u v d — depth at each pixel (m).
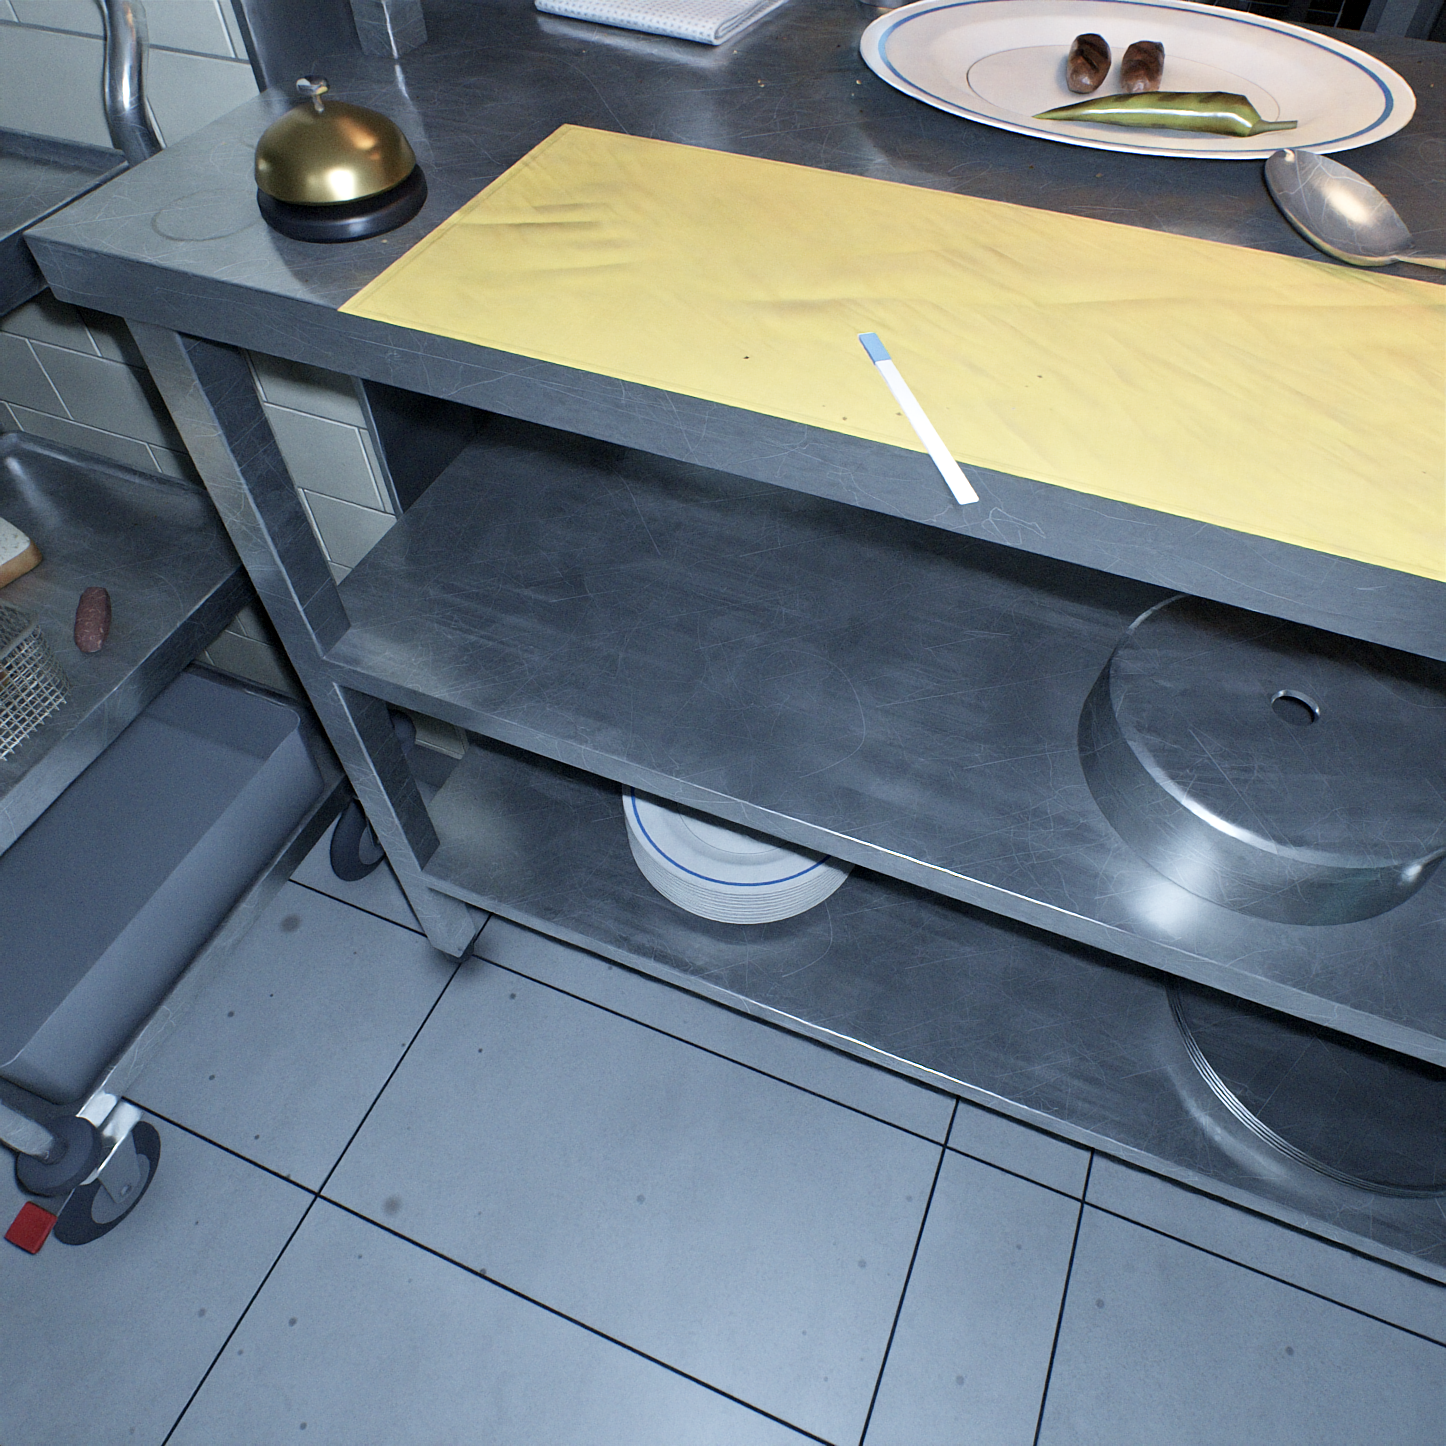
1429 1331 1.016
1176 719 0.695
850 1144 1.131
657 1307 1.033
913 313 0.501
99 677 0.870
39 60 0.774
